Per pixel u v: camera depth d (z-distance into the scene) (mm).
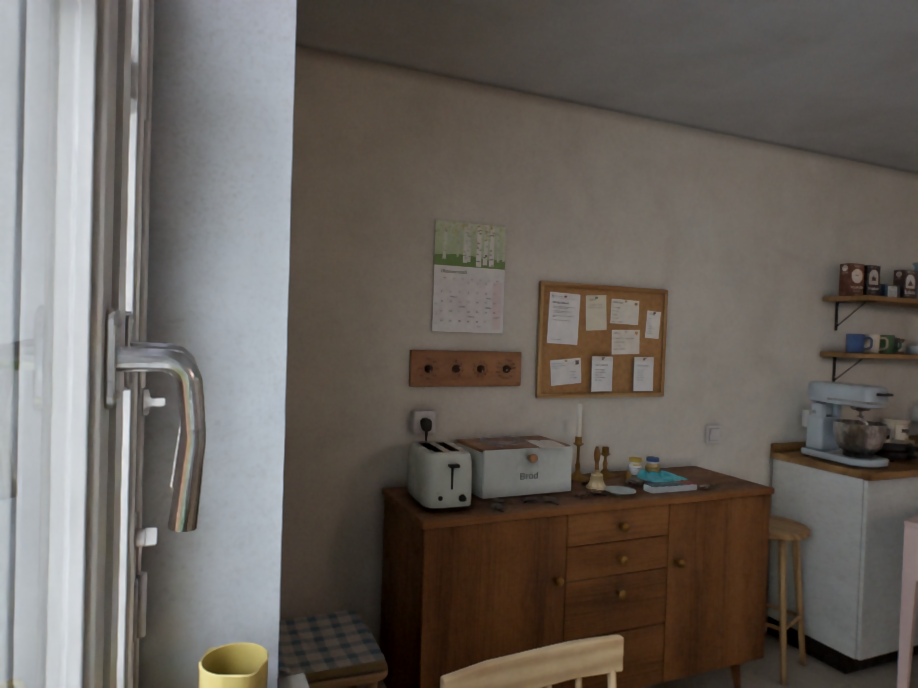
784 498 3041
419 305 2360
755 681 2674
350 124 2236
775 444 3105
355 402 2274
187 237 844
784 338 3130
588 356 2657
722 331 2965
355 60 2236
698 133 2870
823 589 2847
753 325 3043
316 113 2188
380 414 2313
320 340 2217
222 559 874
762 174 3036
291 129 894
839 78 2274
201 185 849
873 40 1981
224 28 854
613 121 2683
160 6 823
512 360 2506
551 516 2115
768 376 3094
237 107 864
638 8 1834
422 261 2359
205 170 850
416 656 1971
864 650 2701
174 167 835
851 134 2879
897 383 3490
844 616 2755
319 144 2195
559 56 2169
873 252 3376
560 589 2135
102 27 389
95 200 391
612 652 1252
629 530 2243
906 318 3504
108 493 450
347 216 2242
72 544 385
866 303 3301
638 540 2261
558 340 2595
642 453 2799
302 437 2203
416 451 2128
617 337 2713
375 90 2268
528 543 2079
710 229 2916
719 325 2957
